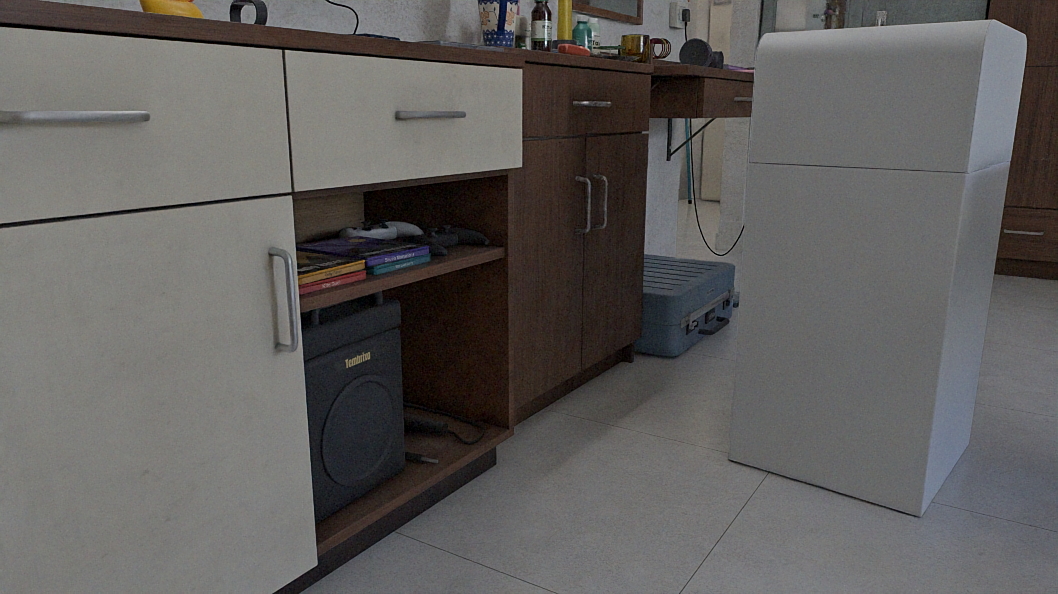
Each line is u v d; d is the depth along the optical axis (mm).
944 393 1332
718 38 5692
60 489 755
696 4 5859
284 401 980
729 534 1289
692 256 3734
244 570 961
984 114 1233
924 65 1209
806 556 1226
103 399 780
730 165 3804
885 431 1350
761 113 1388
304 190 965
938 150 1218
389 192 1533
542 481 1470
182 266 835
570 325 1781
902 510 1356
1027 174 3174
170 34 788
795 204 1378
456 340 1516
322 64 962
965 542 1267
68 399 751
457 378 1534
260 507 970
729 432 1696
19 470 721
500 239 1411
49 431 739
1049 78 3072
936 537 1282
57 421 744
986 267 1470
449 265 1277
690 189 5788
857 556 1226
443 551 1236
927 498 1359
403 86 1090
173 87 800
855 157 1299
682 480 1476
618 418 1771
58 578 765
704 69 2049
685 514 1352
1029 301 2875
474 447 1409
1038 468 1531
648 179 2807
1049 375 2070
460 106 1203
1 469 707
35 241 707
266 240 925
